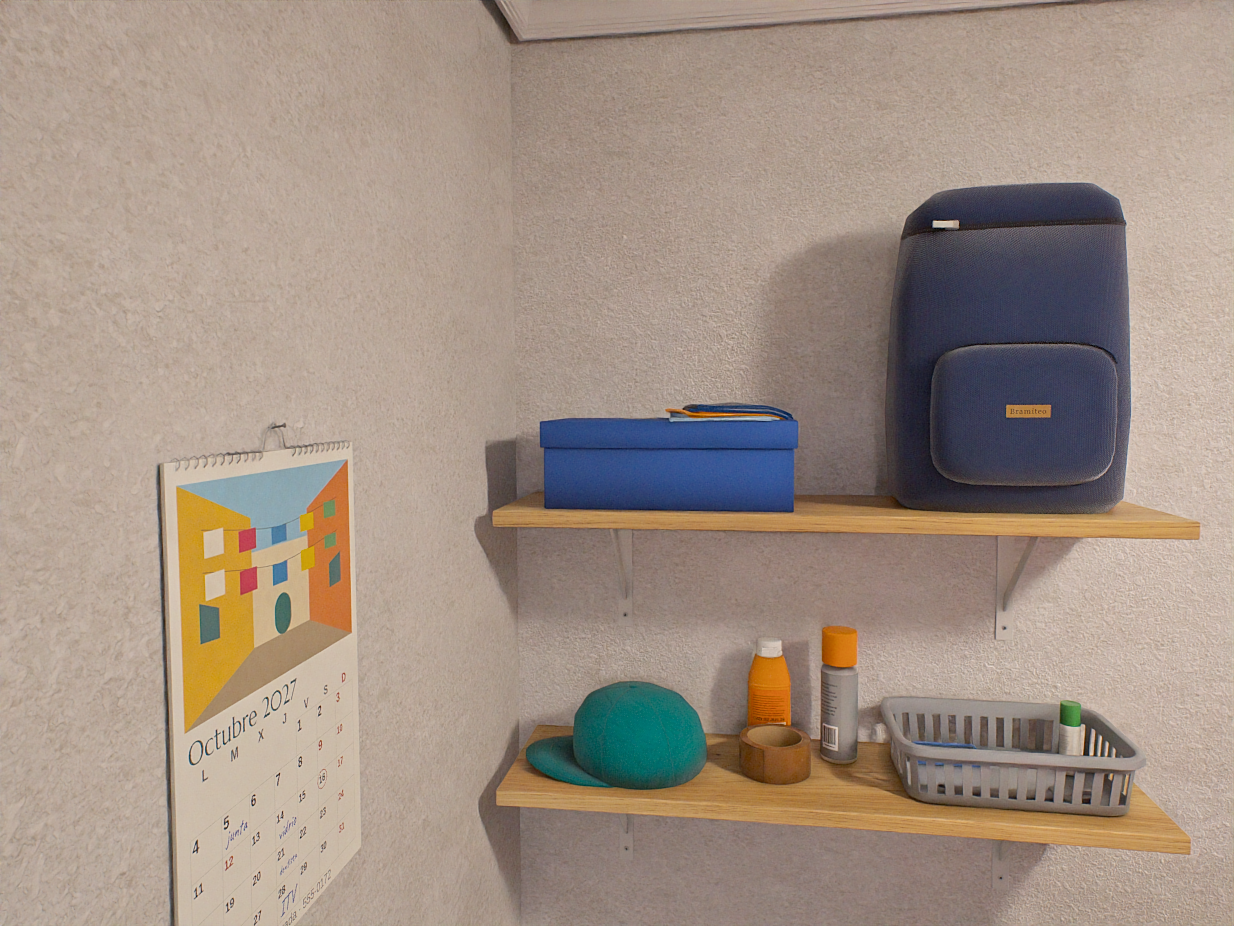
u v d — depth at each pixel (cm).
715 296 133.1
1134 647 127.9
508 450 134.7
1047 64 124.4
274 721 66.8
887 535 131.8
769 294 131.9
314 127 73.8
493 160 126.2
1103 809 110.2
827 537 133.1
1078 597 128.5
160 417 54.5
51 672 46.2
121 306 51.1
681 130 132.2
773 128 130.3
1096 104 123.8
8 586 43.5
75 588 47.8
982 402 106.5
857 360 130.7
